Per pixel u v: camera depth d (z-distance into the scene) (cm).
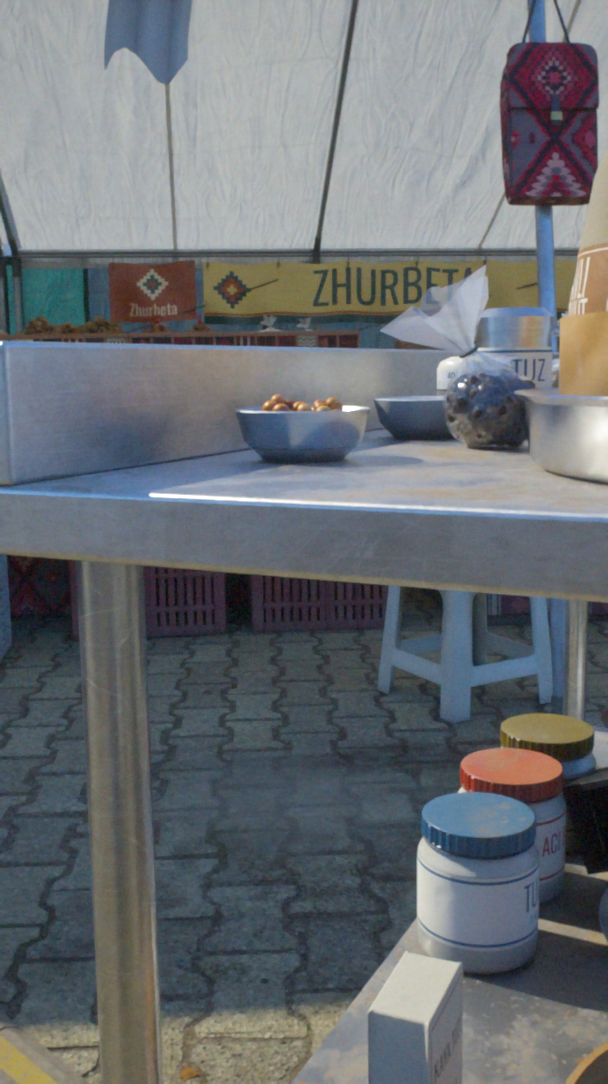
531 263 728.6
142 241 696.7
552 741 117.6
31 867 200.2
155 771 247.5
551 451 53.0
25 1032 150.0
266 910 182.9
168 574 367.5
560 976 95.8
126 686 54.9
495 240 719.5
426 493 47.5
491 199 670.0
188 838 211.6
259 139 612.6
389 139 620.8
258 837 211.6
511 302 730.9
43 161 619.7
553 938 102.1
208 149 612.9
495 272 726.5
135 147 608.7
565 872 115.3
